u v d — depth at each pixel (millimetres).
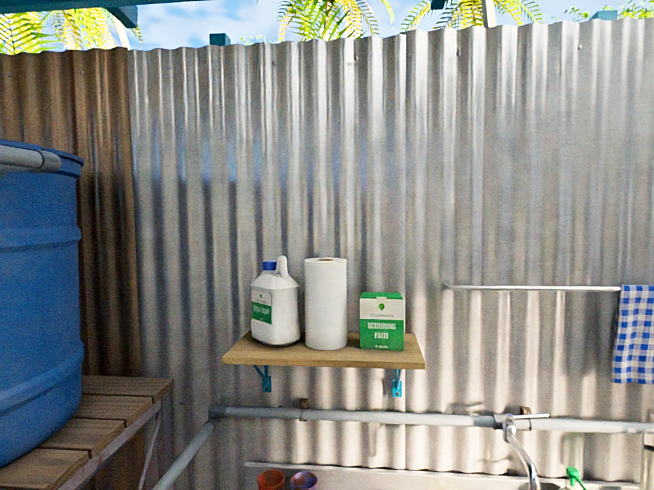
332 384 1218
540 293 1136
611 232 1097
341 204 1163
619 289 1044
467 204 1127
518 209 1122
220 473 1260
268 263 1078
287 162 1171
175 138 1216
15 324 786
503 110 1099
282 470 1210
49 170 691
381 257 1175
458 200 1140
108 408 1021
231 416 1194
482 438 1180
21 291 796
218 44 1185
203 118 1199
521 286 1072
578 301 1118
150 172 1230
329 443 1230
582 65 1080
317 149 1159
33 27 5038
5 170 709
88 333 1276
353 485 1190
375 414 1147
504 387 1161
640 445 1122
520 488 1140
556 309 1120
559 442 1155
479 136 1119
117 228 1253
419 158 1135
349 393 1203
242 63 1172
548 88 1095
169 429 1207
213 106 1184
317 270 1019
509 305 1147
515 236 1131
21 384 801
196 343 1241
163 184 1214
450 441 1191
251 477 1222
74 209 987
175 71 1200
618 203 1085
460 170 1132
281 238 1201
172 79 1204
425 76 1126
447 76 1110
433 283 1159
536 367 1151
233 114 1178
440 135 1121
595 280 1116
